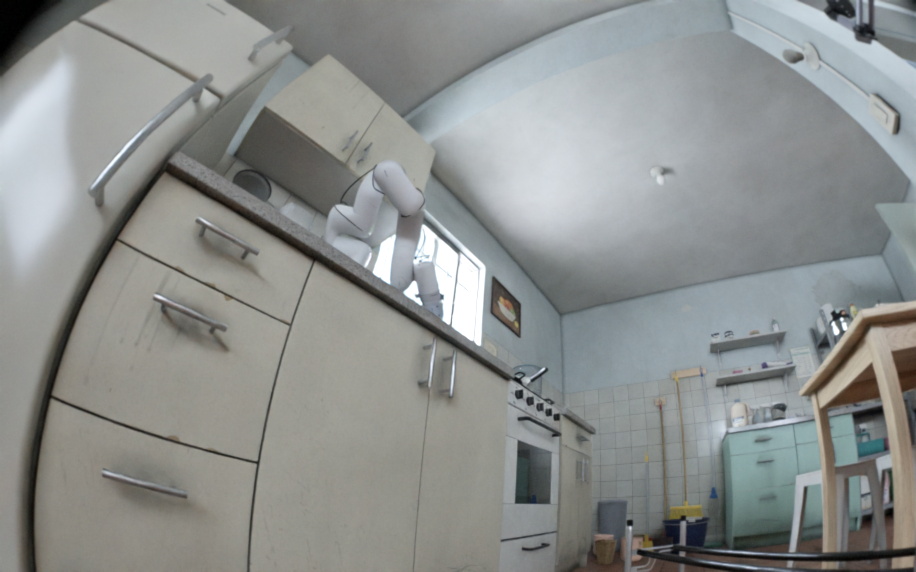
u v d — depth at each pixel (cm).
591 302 337.3
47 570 11.8
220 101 37.6
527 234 253.8
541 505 133.3
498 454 109.3
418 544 74.0
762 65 76.4
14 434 11.3
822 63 27.9
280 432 51.6
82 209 19.0
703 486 229.1
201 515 36.8
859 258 166.9
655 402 275.2
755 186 158.5
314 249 58.7
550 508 140.5
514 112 152.3
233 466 43.2
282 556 46.7
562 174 193.4
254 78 43.7
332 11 83.2
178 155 32.4
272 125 79.4
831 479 63.1
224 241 44.4
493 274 248.7
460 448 93.3
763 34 44.8
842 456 132.7
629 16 75.5
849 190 116.5
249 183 75.5
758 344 229.1
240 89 41.6
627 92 126.8
